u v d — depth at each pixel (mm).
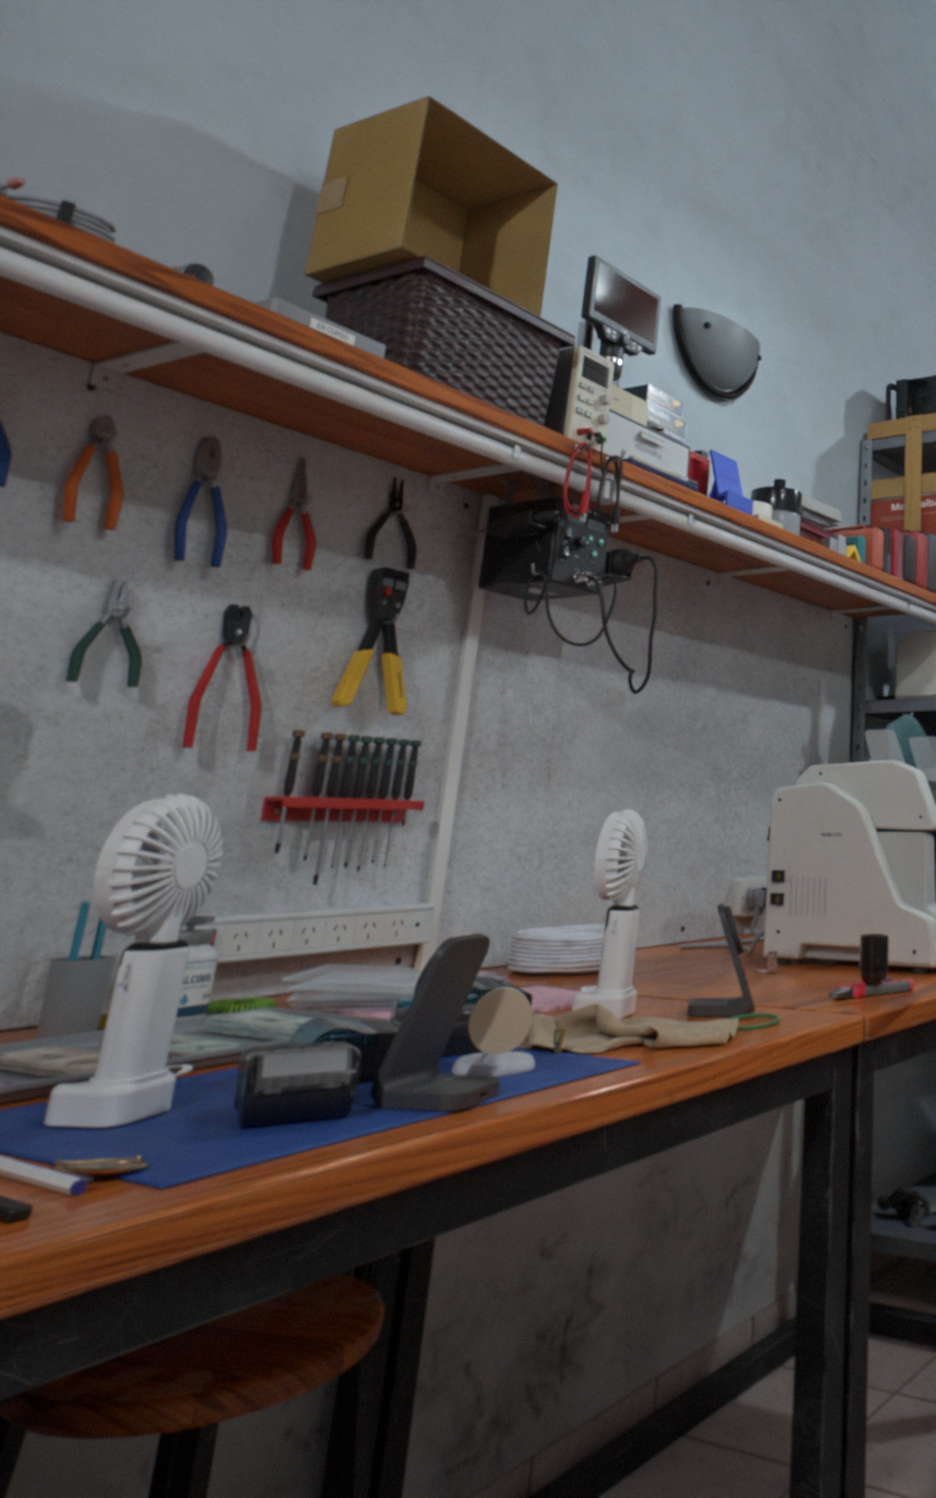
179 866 875
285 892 1488
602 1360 1888
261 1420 1391
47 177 1362
